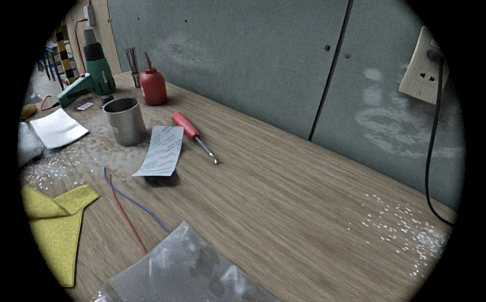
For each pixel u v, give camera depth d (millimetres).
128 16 739
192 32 579
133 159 418
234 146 474
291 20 396
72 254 249
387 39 309
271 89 513
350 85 391
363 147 436
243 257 275
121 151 436
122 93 680
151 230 297
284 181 395
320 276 258
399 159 395
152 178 380
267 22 430
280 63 462
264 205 347
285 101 505
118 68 1024
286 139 510
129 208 324
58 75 2469
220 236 298
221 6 476
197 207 336
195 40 588
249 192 368
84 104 598
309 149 482
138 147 451
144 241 282
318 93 442
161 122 539
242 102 597
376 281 250
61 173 370
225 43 528
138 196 345
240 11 454
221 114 593
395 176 417
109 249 266
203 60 610
